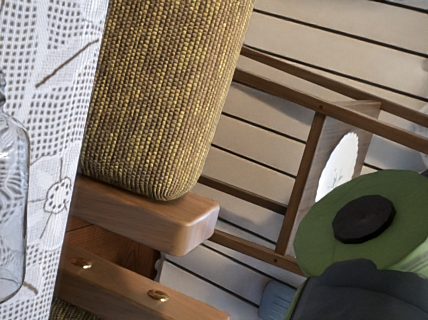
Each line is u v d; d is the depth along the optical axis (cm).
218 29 39.2
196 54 39.3
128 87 40.5
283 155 146.2
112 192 41.2
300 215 109.2
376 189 6.4
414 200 6.0
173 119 39.8
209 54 39.4
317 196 112.2
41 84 29.9
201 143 40.6
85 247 167.7
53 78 30.2
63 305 52.3
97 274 52.3
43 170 31.8
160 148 40.0
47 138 31.2
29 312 34.6
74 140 33.1
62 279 51.3
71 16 29.8
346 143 115.5
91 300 50.5
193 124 40.0
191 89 39.5
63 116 31.6
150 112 40.2
